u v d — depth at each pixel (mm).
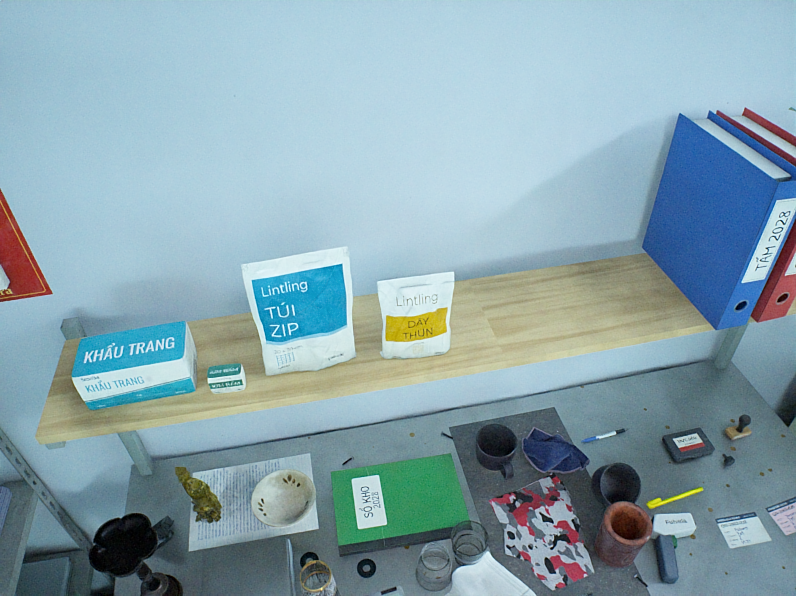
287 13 870
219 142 979
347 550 1236
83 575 1592
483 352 1043
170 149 968
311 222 1116
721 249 1016
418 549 1249
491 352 1042
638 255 1252
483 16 930
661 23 992
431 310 971
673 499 1305
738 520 1261
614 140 1131
